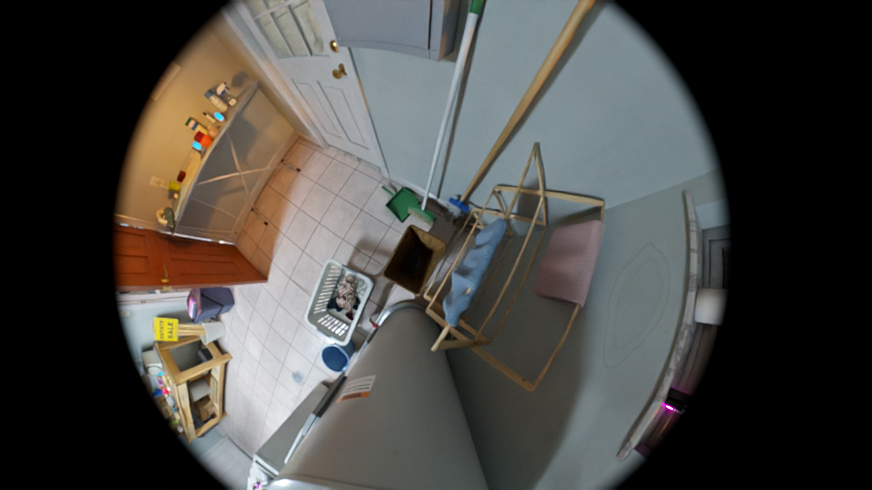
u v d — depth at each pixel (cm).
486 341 58.3
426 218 128.5
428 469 14.9
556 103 27.9
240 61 43.7
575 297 35.8
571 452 13.7
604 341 25.5
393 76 45.1
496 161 62.1
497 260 124.4
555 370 34.3
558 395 28.0
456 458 18.6
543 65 17.7
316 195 140.3
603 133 24.9
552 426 22.7
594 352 26.6
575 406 21.7
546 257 56.7
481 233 45.2
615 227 36.3
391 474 13.0
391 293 131.0
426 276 94.9
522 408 34.6
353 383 39.7
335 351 119.1
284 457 38.9
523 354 50.4
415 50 26.9
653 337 13.9
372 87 53.8
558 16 9.8
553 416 24.7
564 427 20.0
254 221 137.1
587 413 17.9
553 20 11.1
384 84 50.2
